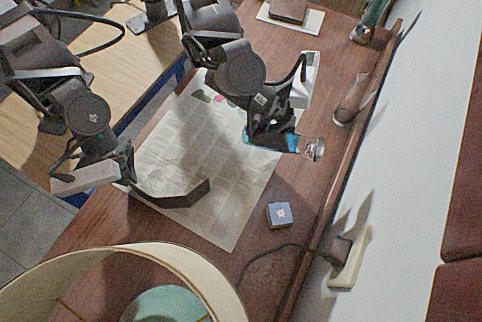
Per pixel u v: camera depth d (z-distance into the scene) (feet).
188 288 1.725
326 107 2.318
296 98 1.196
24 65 1.203
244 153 2.129
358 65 2.522
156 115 2.283
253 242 1.846
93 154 1.456
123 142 1.558
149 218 1.915
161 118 2.271
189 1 1.317
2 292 0.660
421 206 0.879
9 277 4.127
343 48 2.614
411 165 1.087
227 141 2.175
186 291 1.442
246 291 1.718
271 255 1.810
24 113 2.380
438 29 1.573
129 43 2.741
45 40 1.238
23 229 4.435
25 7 1.208
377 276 0.934
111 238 1.856
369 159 1.676
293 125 1.362
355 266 1.094
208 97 2.359
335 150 2.143
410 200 0.965
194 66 1.346
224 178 2.041
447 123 0.970
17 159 2.190
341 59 2.553
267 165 2.086
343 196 1.848
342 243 1.206
